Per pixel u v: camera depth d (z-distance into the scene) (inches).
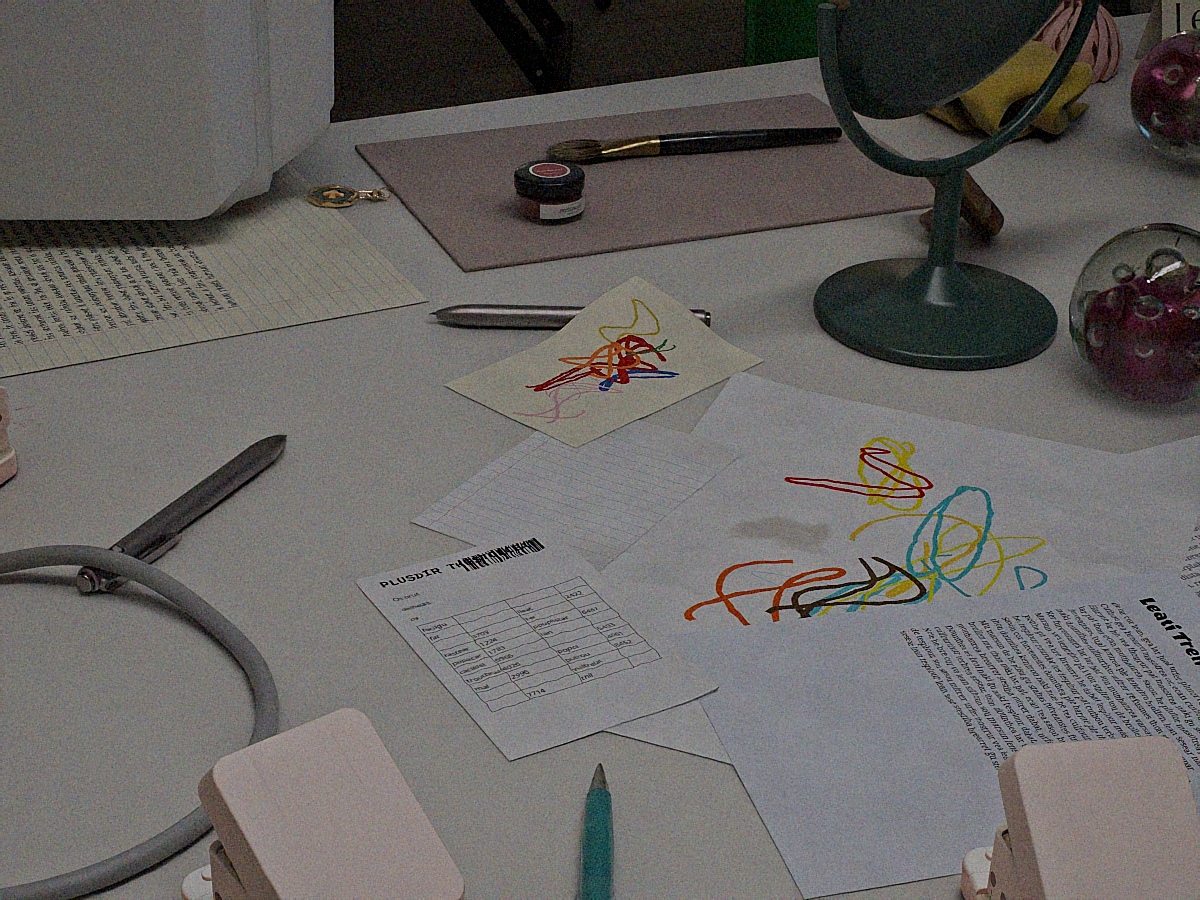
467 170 46.13
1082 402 37.20
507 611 30.51
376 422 35.71
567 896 25.07
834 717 28.41
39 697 28.33
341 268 41.37
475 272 41.48
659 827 26.28
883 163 37.32
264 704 27.83
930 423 36.25
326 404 36.24
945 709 28.63
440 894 22.65
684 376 37.59
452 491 33.63
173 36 38.22
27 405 35.87
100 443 34.75
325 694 28.60
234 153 41.14
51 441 34.76
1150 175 47.52
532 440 35.25
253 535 32.28
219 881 23.41
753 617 30.56
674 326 38.95
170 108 39.42
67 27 37.84
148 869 25.26
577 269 41.76
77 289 40.11
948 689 29.05
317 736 23.25
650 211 44.31
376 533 32.44
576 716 28.25
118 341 38.14
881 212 44.82
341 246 42.35
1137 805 23.09
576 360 38.03
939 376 37.96
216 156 40.43
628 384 37.23
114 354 37.65
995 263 42.69
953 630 30.41
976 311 39.25
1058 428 36.28
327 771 23.04
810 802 26.77
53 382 36.67
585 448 35.06
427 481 33.95
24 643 29.47
